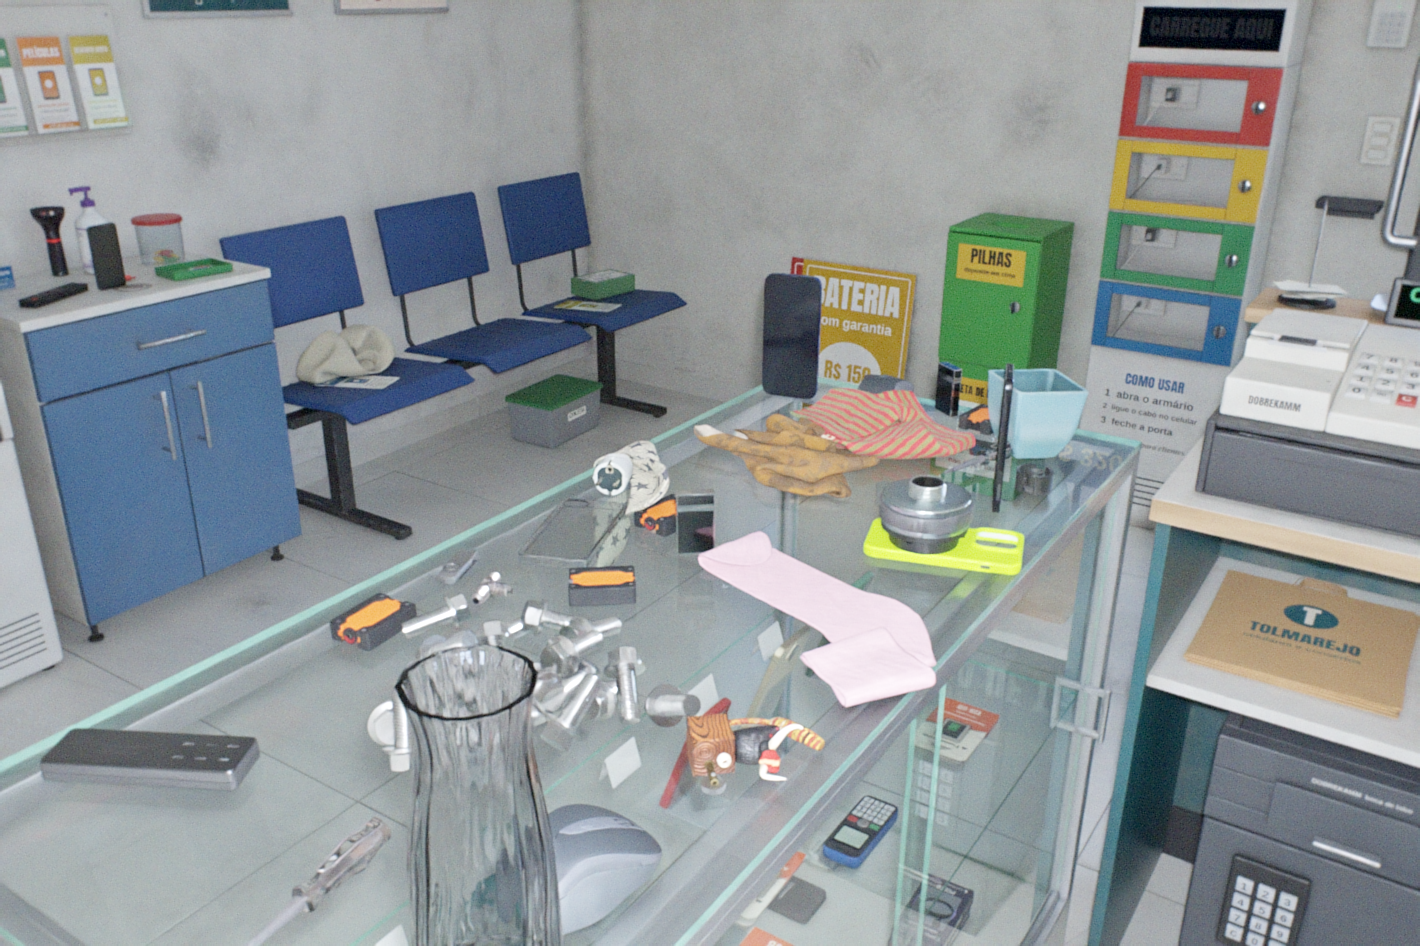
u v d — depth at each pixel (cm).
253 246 325.9
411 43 368.4
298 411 328.5
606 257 457.9
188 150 314.4
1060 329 364.6
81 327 258.4
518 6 403.0
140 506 279.5
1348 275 319.4
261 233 327.9
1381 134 304.4
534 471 384.1
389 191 373.8
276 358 302.4
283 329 351.8
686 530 114.7
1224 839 166.9
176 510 287.8
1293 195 320.7
